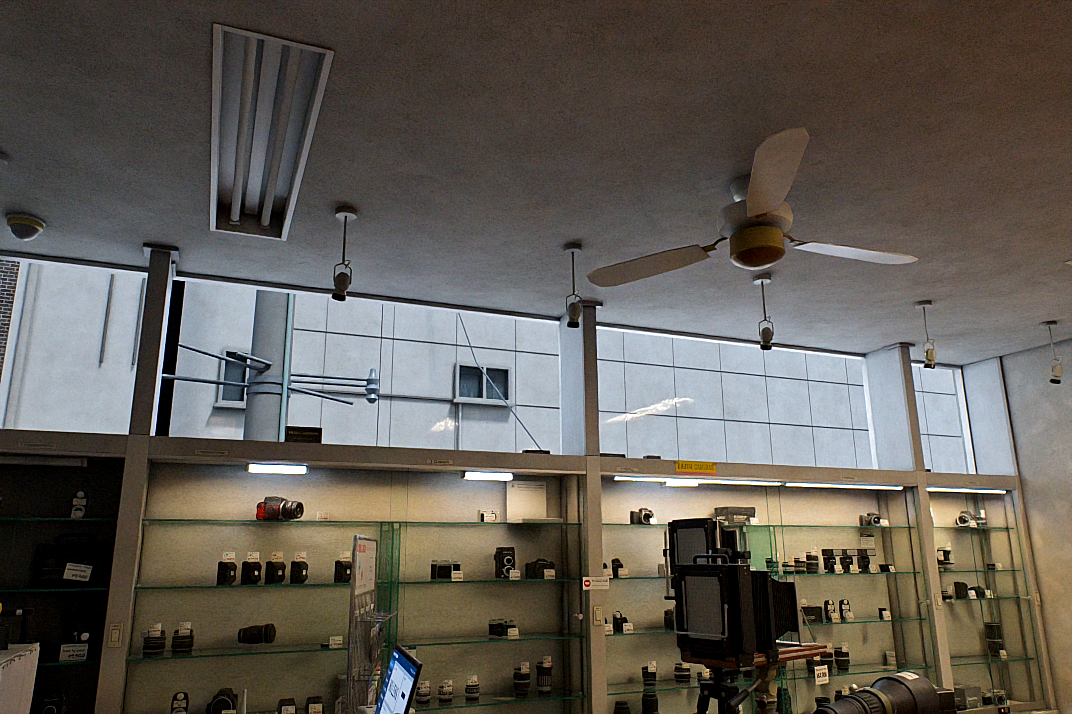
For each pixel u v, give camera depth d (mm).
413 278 3501
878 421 4748
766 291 3709
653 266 2829
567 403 3911
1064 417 4568
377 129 2278
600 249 3184
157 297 3078
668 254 2740
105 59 1949
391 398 6937
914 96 2133
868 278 3544
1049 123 2272
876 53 1948
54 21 1810
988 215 2890
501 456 3492
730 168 2523
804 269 3425
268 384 5089
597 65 1987
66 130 2271
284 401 5106
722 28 1851
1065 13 1808
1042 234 3067
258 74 2171
